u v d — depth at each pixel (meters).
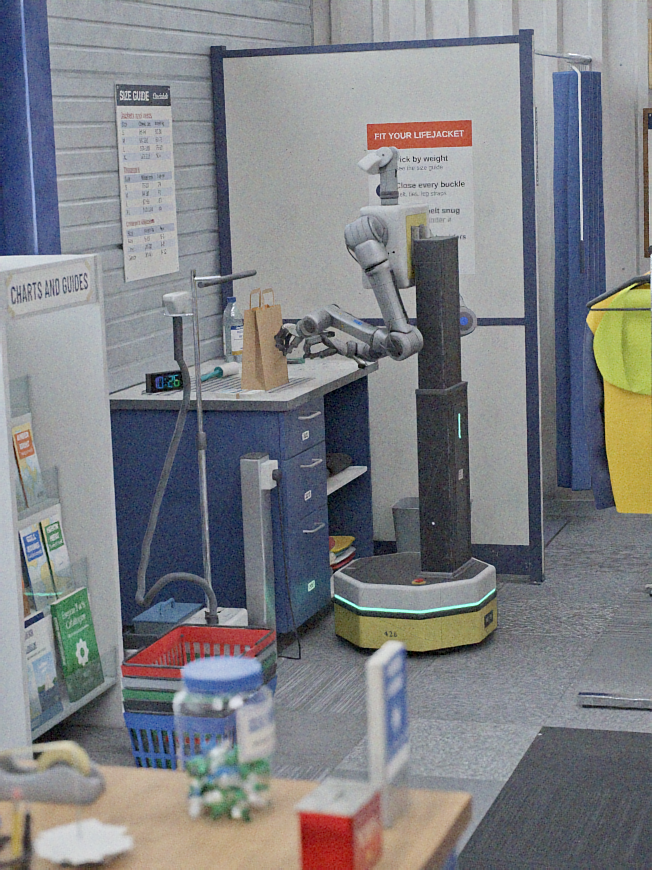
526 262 7.247
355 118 7.370
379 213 6.313
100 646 5.770
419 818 2.383
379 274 6.231
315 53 7.378
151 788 2.530
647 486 5.787
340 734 5.655
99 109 6.533
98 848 2.257
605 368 5.752
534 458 7.361
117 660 5.760
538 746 5.478
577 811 4.948
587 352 5.763
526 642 6.587
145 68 6.905
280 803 2.455
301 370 7.122
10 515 5.078
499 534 7.460
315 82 7.397
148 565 6.600
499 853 4.681
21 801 2.493
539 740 5.531
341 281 7.495
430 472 6.436
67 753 2.488
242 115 7.511
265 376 6.573
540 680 6.129
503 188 7.234
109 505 5.684
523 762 5.345
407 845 2.294
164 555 6.574
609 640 6.572
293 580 6.474
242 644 5.518
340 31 8.667
